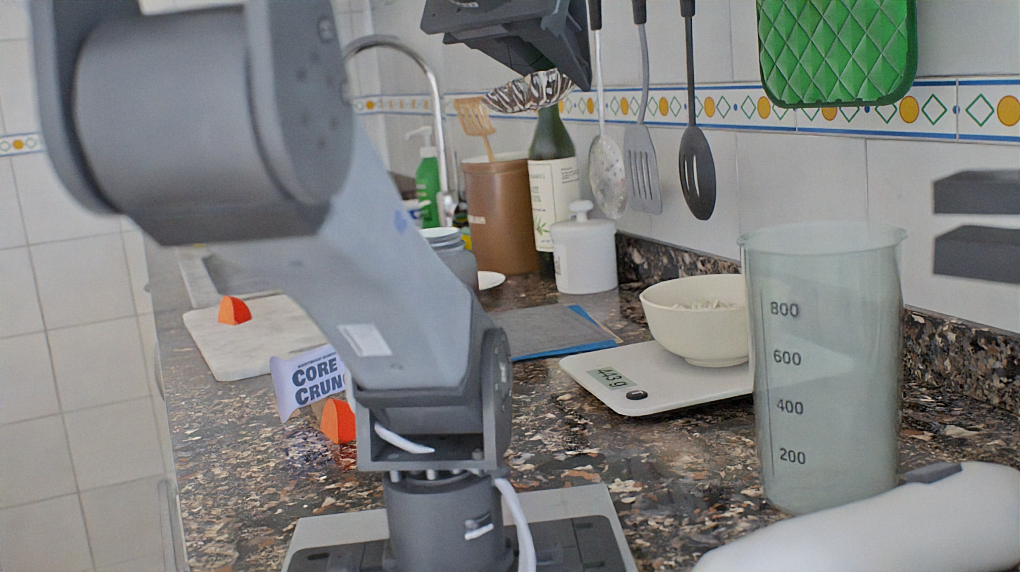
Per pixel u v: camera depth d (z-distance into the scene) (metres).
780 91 0.861
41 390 2.291
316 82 0.312
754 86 0.997
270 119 0.283
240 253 0.361
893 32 0.724
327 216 0.338
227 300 1.234
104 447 2.362
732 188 1.068
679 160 1.026
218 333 1.192
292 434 0.855
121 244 2.302
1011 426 0.721
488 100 0.688
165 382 1.048
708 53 1.067
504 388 0.549
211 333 1.196
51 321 2.274
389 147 2.454
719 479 0.684
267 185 0.297
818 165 0.926
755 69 0.993
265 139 0.286
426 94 2.077
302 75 0.302
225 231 0.323
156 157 0.294
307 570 0.566
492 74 1.694
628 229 1.314
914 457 0.687
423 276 0.430
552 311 1.170
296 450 0.817
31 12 0.295
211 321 1.258
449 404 0.504
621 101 1.269
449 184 1.736
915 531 0.492
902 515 0.497
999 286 0.750
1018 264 0.382
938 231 0.799
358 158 0.361
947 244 0.400
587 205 1.253
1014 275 0.384
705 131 1.099
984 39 0.724
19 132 2.189
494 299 1.273
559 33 0.620
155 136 0.291
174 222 0.319
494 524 0.540
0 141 2.175
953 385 0.794
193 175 0.296
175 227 0.322
